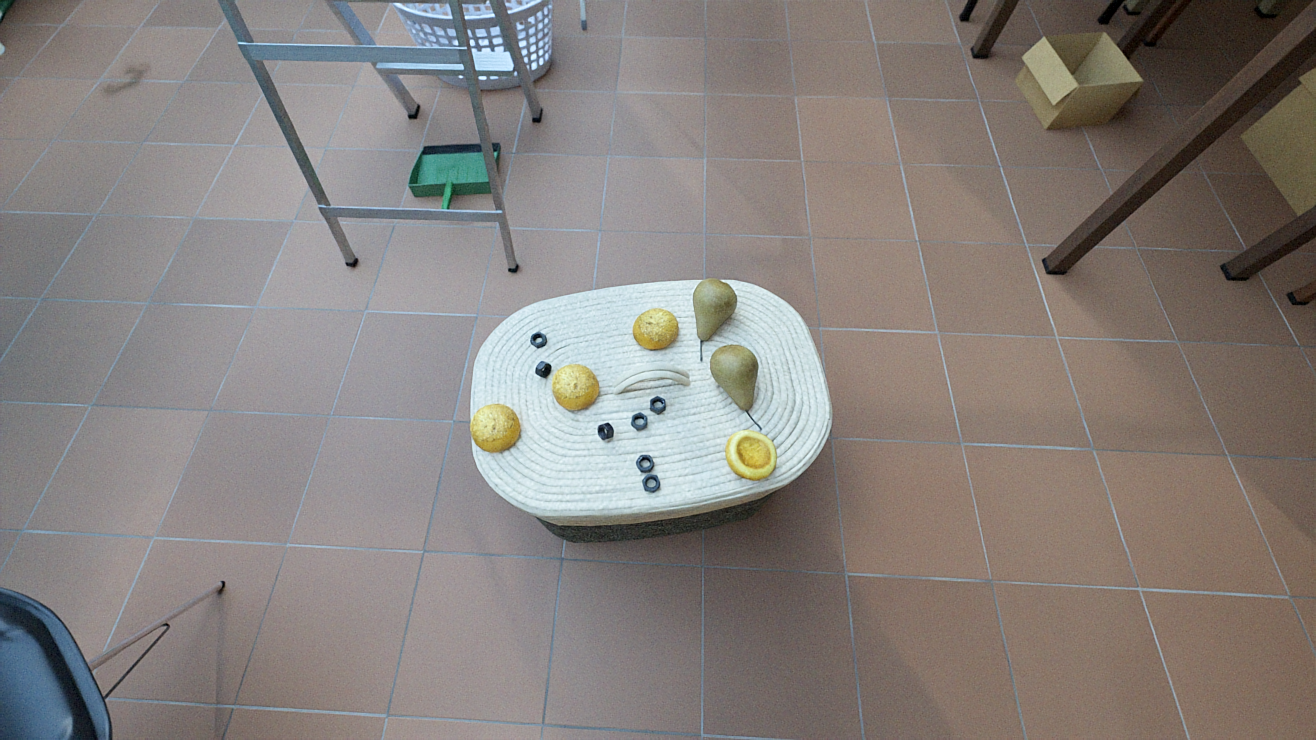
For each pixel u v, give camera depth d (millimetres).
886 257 1485
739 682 1038
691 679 1041
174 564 1145
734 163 1649
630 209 1571
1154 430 1255
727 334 884
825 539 1154
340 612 1101
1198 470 1212
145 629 951
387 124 1742
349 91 1817
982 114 1735
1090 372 1323
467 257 1501
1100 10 1972
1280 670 1037
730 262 1483
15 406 1313
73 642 713
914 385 1312
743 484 774
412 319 1412
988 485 1202
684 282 932
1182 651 1053
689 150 1676
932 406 1287
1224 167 1621
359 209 1343
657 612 1094
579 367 827
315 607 1105
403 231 1544
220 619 1097
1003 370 1328
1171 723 1001
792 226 1537
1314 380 1307
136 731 1013
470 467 1233
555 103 1779
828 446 1246
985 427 1263
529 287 1453
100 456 1254
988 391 1304
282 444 1263
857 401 1295
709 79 1825
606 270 1476
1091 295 1422
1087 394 1297
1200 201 1562
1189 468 1214
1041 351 1350
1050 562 1129
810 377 848
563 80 1830
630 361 864
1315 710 1008
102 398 1320
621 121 1737
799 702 1022
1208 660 1046
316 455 1250
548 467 788
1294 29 892
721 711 1017
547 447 802
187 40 1950
